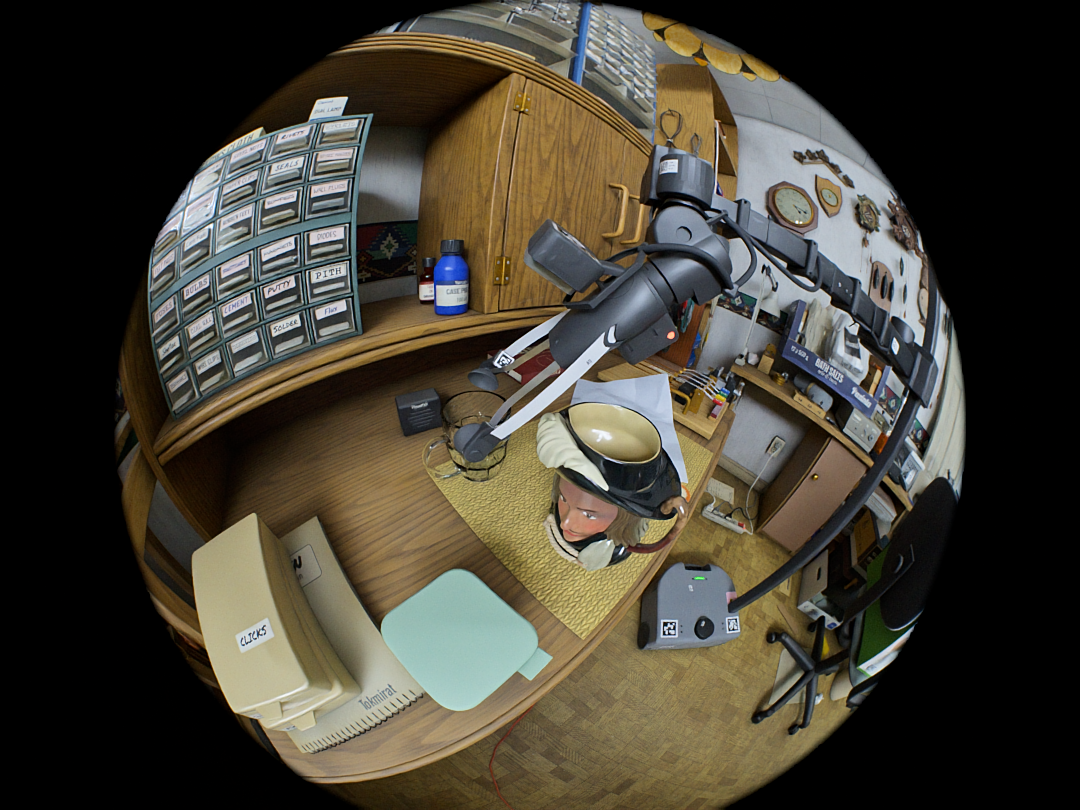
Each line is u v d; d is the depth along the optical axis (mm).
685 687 484
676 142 486
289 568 158
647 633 623
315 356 202
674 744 292
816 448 745
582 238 371
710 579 702
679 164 104
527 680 155
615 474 198
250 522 132
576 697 503
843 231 371
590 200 333
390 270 432
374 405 455
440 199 311
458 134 222
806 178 362
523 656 131
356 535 244
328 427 385
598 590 233
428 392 400
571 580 242
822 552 687
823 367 628
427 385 533
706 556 940
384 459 349
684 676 522
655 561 265
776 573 459
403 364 535
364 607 180
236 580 84
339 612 158
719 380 690
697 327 774
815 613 523
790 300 826
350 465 327
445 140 244
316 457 324
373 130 199
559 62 126
